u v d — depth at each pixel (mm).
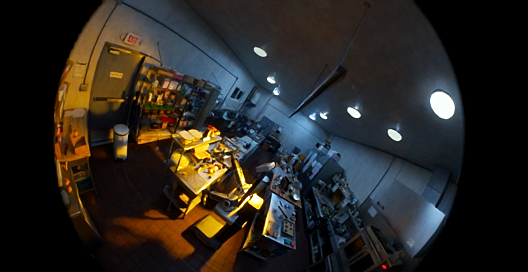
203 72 3347
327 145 5495
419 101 545
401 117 1045
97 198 598
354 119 2734
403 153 1599
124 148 1513
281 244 1338
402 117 1022
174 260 888
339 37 903
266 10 1092
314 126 8022
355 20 548
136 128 1705
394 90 853
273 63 3011
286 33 1437
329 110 3705
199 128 3841
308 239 2691
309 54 1650
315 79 2397
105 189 842
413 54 297
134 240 704
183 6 1277
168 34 1555
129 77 1435
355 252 952
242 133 8651
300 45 1555
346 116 3015
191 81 2665
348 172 3940
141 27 935
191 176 1608
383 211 953
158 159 2390
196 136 1598
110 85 1081
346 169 4175
